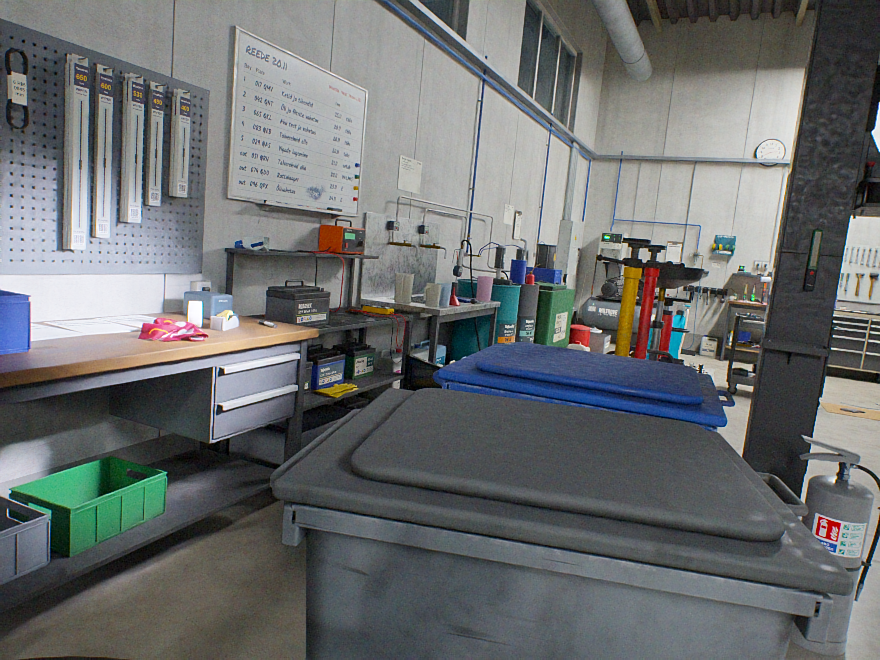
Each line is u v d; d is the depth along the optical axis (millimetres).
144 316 2679
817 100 2991
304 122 3551
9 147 2154
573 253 9141
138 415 2510
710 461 1003
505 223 6856
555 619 797
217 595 2240
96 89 2392
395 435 984
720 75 9327
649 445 1059
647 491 845
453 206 5573
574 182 9197
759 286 9330
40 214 2281
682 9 9178
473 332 5324
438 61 4935
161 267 2796
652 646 779
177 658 1900
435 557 814
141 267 2702
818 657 2208
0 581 1850
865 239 8720
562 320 6865
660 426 1190
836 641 2220
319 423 3794
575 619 792
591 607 786
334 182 3890
